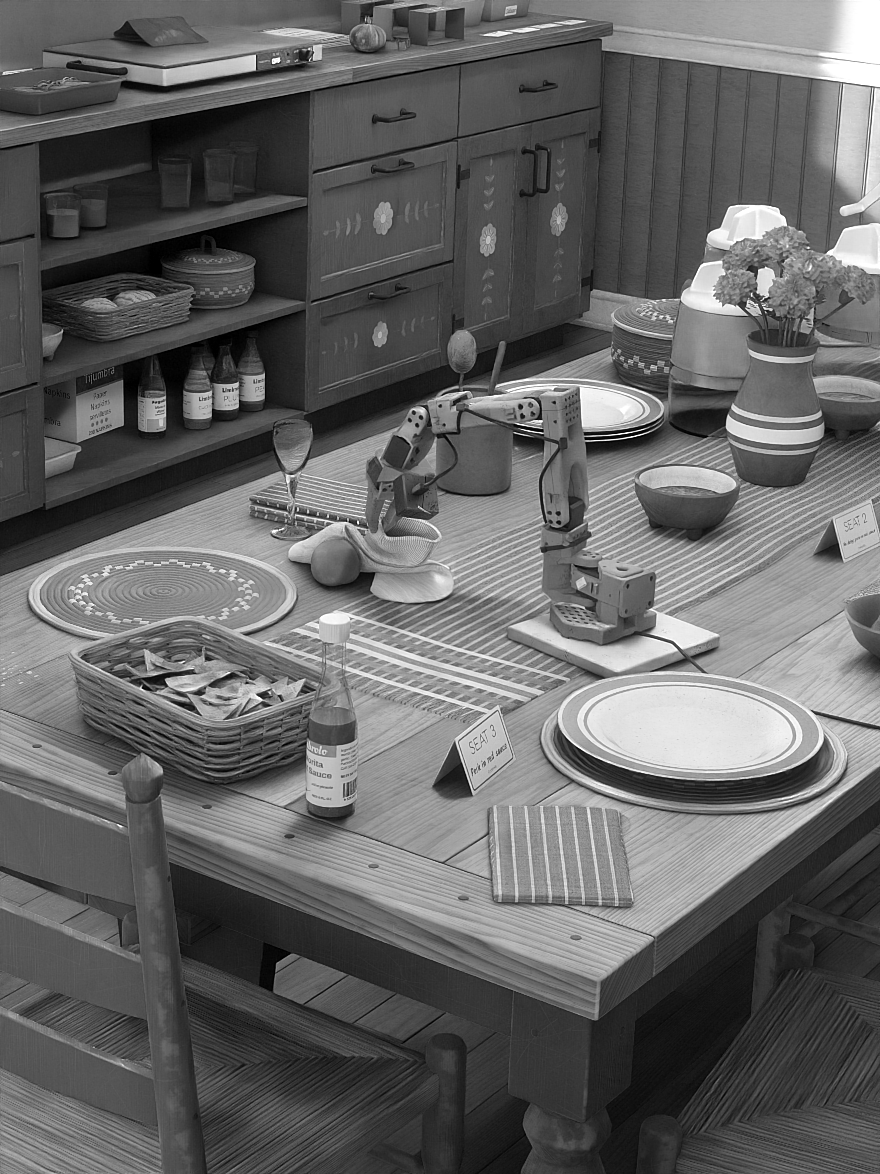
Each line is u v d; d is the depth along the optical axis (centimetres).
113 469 520.4
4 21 524.0
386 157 569.5
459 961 201.4
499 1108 311.6
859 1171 221.9
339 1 619.4
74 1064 208.8
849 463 323.3
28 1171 220.8
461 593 272.7
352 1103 230.2
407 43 578.6
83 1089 209.2
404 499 257.9
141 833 190.9
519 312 633.3
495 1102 312.9
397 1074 235.6
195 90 510.7
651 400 337.1
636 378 353.0
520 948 197.6
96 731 234.8
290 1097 229.3
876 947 354.8
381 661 253.3
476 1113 310.4
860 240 356.2
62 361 502.7
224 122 556.3
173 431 547.5
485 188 608.5
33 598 266.0
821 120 630.3
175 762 227.0
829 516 302.3
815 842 224.3
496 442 303.8
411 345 597.1
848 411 329.5
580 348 665.8
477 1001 213.3
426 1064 237.9
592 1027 204.7
